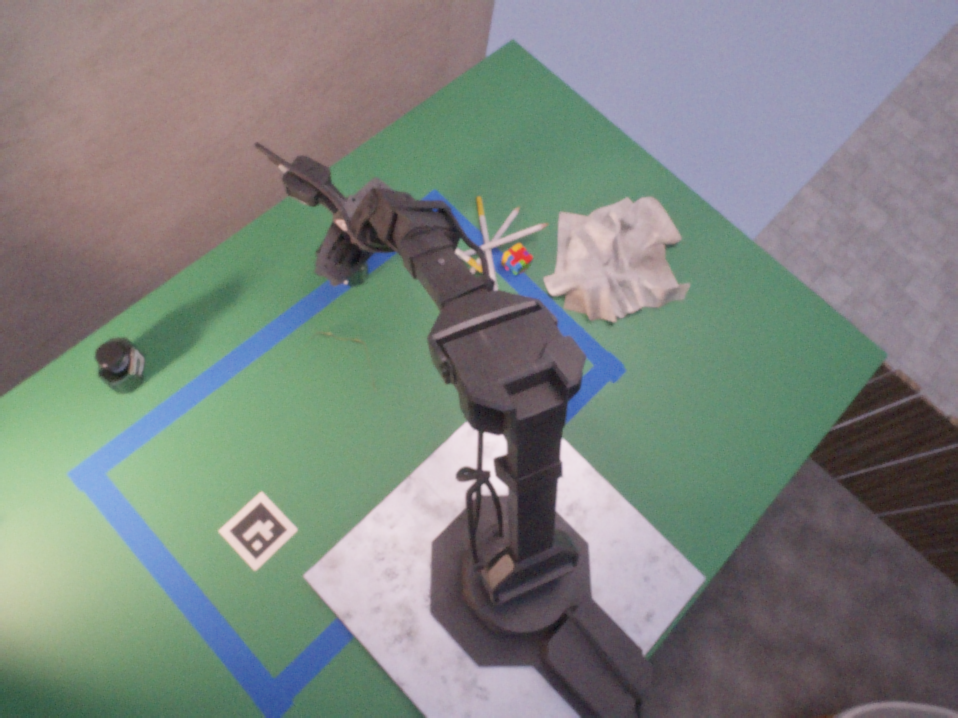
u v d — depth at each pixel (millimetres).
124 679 758
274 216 991
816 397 980
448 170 1054
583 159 1090
